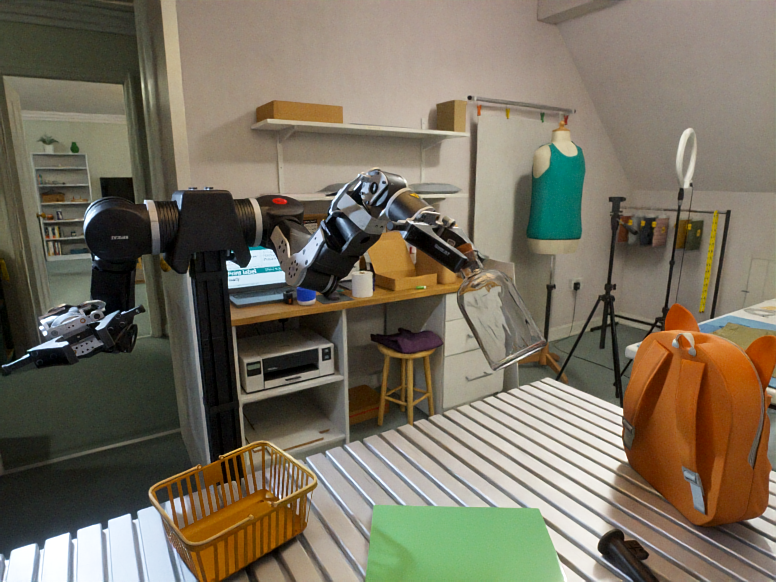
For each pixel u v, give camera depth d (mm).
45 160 7750
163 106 1559
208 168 2187
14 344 3380
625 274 4168
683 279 3742
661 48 2840
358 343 2825
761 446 560
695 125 3122
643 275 4026
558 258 3661
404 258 2476
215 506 654
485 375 2510
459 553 557
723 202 3423
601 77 3290
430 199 2781
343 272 818
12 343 3316
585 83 3420
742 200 3316
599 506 651
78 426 2439
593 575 534
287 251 865
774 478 705
